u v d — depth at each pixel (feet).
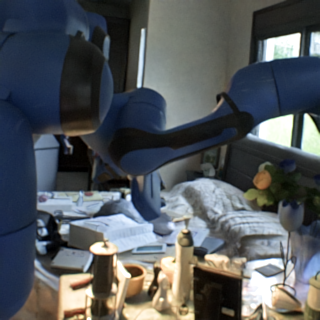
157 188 2.825
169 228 8.247
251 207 9.939
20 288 1.092
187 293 4.088
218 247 7.549
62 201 9.388
